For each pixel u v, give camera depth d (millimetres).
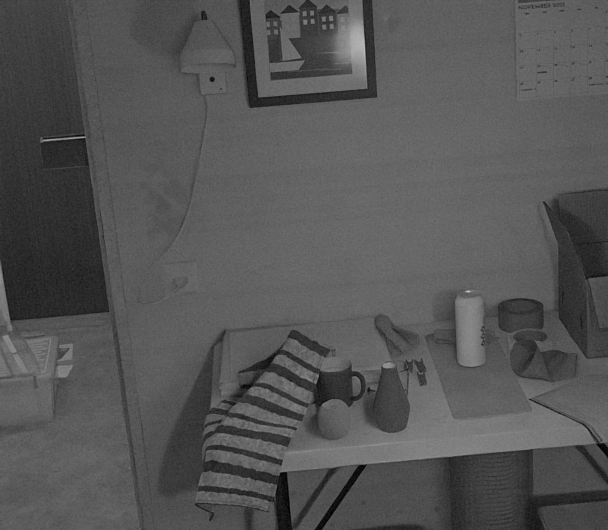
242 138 2900
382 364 2507
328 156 2926
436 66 2869
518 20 2835
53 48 4908
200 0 2789
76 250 5193
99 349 4949
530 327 2945
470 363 2771
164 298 2928
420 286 3049
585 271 2984
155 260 2989
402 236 3003
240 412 2546
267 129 2896
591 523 2870
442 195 2974
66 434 4259
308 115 2891
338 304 3053
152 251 2981
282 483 2619
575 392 2625
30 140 5026
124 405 3153
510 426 2513
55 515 3751
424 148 2933
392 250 3014
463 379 2728
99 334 5100
